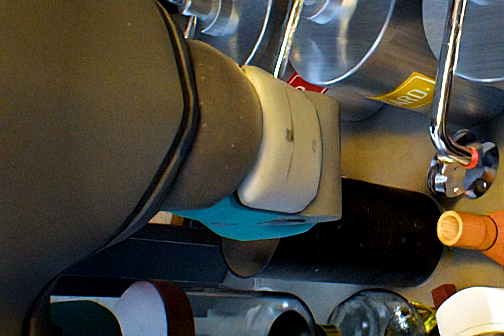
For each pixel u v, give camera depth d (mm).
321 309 840
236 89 98
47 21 73
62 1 76
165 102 84
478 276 693
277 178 110
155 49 85
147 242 2397
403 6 578
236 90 97
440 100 439
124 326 474
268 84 110
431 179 670
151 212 89
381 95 639
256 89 108
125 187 83
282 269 606
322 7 590
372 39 573
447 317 495
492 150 712
